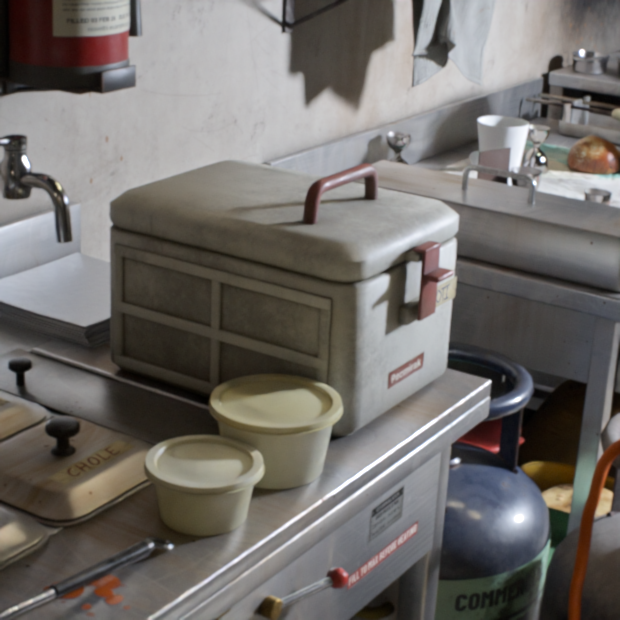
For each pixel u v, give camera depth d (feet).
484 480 6.000
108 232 6.098
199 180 4.837
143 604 3.445
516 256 6.420
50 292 5.357
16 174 4.424
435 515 5.125
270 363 4.419
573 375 6.564
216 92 6.539
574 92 10.176
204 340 4.548
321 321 4.241
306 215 4.375
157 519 3.863
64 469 3.978
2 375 4.743
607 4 10.669
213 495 3.689
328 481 4.129
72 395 4.610
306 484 4.105
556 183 8.011
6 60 5.283
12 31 5.036
